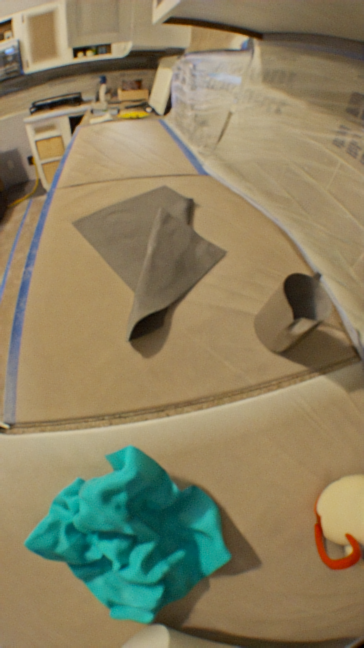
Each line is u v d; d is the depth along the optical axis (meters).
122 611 0.137
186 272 0.430
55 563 0.179
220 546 0.183
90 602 0.150
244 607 0.150
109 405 0.304
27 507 0.217
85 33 0.563
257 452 0.275
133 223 0.511
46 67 1.252
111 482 0.189
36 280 0.414
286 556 0.191
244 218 0.550
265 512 0.230
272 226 0.542
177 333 0.367
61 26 0.912
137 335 0.361
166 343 0.358
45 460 0.256
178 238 0.478
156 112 1.229
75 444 0.272
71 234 0.489
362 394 0.316
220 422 0.297
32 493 0.229
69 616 0.129
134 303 0.379
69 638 0.099
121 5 0.456
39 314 0.375
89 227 0.501
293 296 0.351
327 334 0.378
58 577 0.167
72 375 0.323
